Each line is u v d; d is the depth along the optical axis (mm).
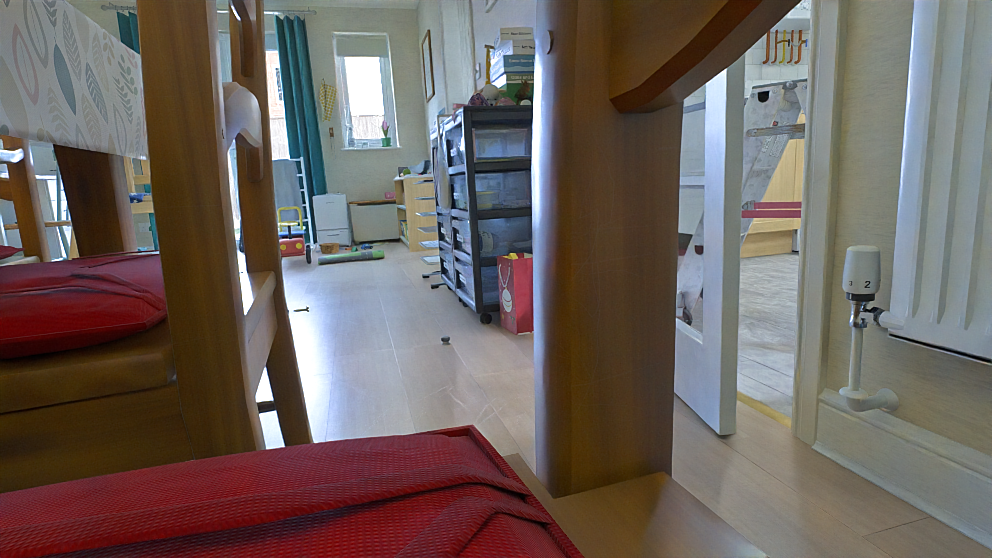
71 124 570
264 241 674
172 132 317
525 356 1622
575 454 167
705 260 1062
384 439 145
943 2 660
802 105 1500
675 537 141
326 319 2238
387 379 1496
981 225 647
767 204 1949
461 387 1405
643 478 169
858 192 884
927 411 811
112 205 807
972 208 649
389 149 5463
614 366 165
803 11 3265
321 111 5234
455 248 2281
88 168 789
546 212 167
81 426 330
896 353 850
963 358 755
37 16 534
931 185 699
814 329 978
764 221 3073
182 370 339
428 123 5322
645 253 162
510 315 1875
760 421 1121
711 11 117
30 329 327
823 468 936
